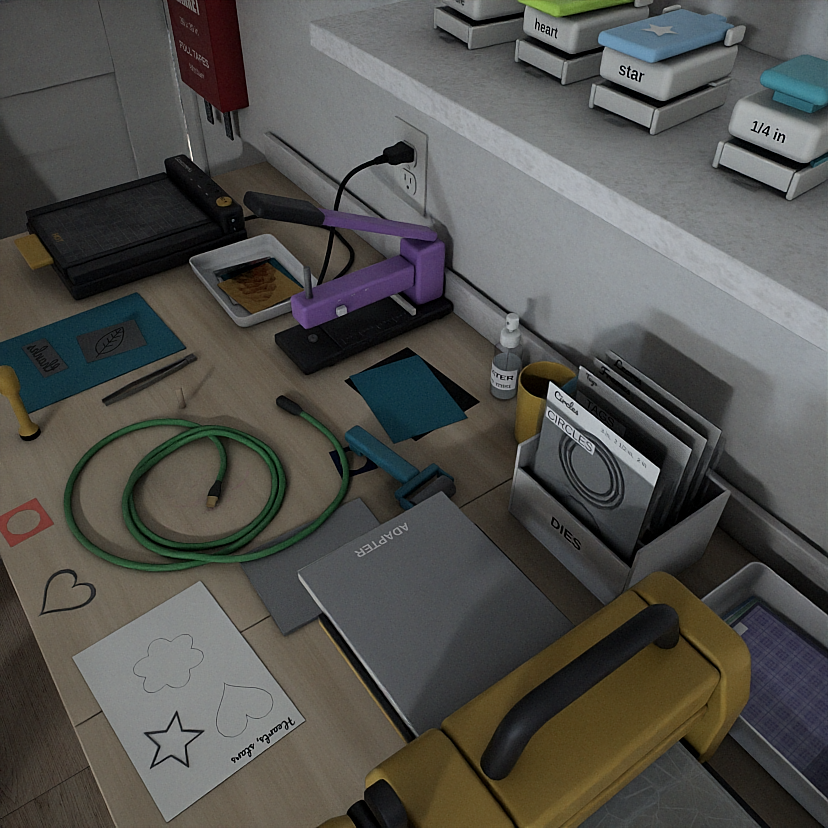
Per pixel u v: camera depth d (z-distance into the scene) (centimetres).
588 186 46.0
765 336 70.4
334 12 106.0
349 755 64.8
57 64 146.2
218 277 112.3
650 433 67.7
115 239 111.5
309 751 65.0
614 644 48.1
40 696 162.5
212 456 88.3
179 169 122.0
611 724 49.8
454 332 104.6
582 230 84.0
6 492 84.2
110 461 87.6
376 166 113.0
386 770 47.7
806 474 72.8
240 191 130.6
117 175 165.9
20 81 144.0
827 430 69.0
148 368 98.8
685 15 51.1
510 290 98.7
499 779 47.2
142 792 62.5
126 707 67.4
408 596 66.3
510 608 65.6
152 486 85.0
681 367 80.2
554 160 47.4
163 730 65.9
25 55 142.1
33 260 108.2
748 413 75.5
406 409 93.9
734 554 79.6
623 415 69.6
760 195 44.5
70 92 151.1
